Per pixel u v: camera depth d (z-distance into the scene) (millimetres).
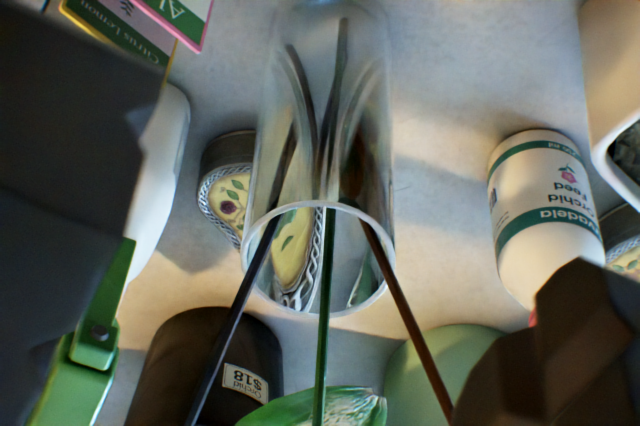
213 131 700
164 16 456
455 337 775
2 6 62
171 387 723
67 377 494
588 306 72
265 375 754
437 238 743
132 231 599
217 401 711
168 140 637
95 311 523
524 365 78
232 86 680
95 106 60
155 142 629
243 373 738
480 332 780
